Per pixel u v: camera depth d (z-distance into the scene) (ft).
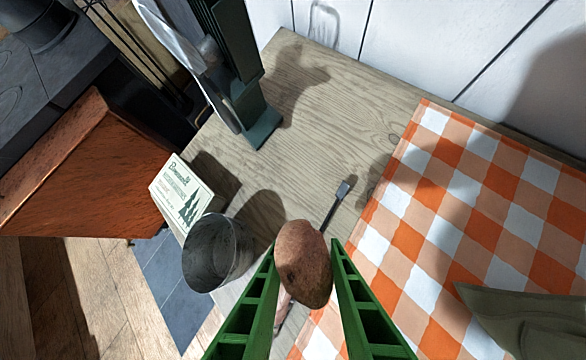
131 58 3.787
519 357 0.472
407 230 0.638
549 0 0.459
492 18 0.543
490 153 0.663
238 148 0.915
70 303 3.560
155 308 3.178
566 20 0.459
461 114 0.736
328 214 0.673
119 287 3.454
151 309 3.187
